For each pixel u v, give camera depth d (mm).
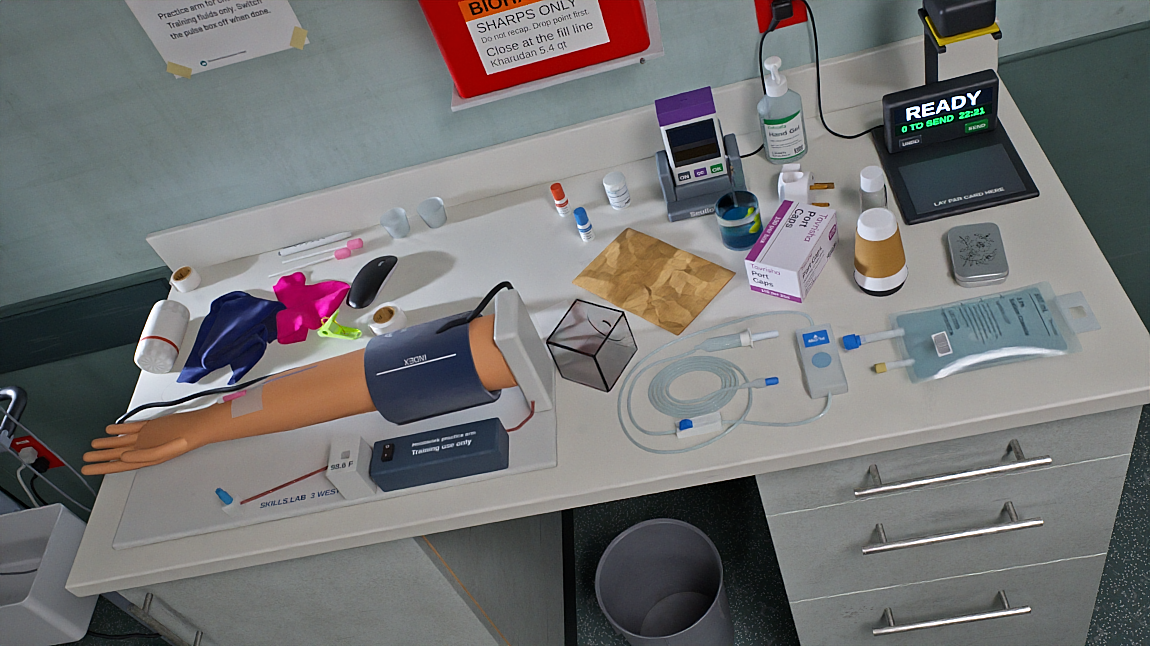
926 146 1377
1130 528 1867
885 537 1296
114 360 1898
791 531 1319
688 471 1149
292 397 1233
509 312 1163
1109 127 1557
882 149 1398
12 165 1547
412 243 1582
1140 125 1555
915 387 1137
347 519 1245
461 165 1554
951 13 1102
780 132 1407
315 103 1479
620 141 1529
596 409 1249
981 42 1417
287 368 1468
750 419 1172
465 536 1501
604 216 1492
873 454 1190
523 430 1239
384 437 1298
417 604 1442
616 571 1887
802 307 1264
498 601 1589
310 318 1522
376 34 1396
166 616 1446
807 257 1240
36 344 1830
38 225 1640
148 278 1738
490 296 1174
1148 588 1787
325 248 1640
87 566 1318
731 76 1466
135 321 1792
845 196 1374
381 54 1420
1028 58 1458
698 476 1153
